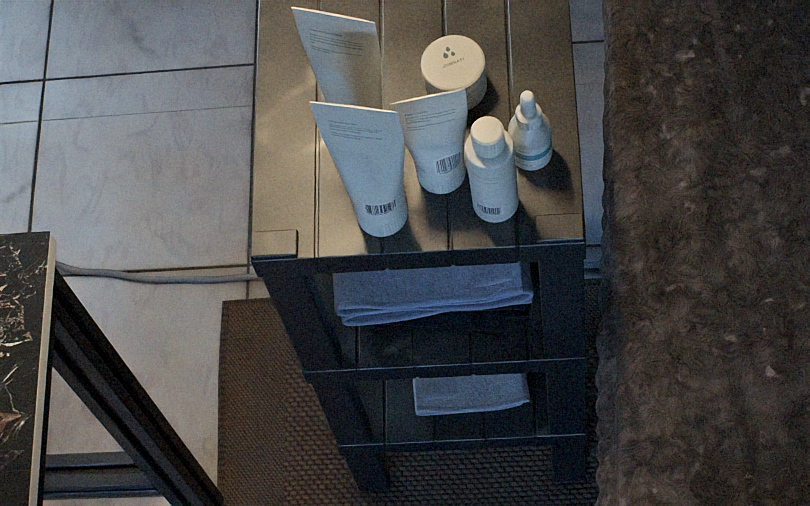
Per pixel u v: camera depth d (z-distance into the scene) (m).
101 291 2.250
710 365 1.439
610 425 1.470
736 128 1.498
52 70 2.416
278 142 1.470
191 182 2.307
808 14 1.523
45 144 2.362
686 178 1.486
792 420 1.416
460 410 1.885
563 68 1.470
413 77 1.483
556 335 1.593
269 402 2.147
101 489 1.906
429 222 1.419
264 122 1.480
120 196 2.311
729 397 1.428
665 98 1.511
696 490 1.405
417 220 1.421
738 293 1.454
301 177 1.452
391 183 1.339
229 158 2.317
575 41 2.337
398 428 1.902
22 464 1.294
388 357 1.672
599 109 2.284
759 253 1.462
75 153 2.350
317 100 1.486
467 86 1.421
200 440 2.141
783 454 1.409
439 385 1.898
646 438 1.426
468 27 1.499
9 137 2.375
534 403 1.899
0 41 2.450
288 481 2.097
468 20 1.502
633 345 1.451
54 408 2.184
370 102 1.380
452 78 1.424
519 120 1.366
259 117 1.483
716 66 1.518
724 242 1.468
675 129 1.501
